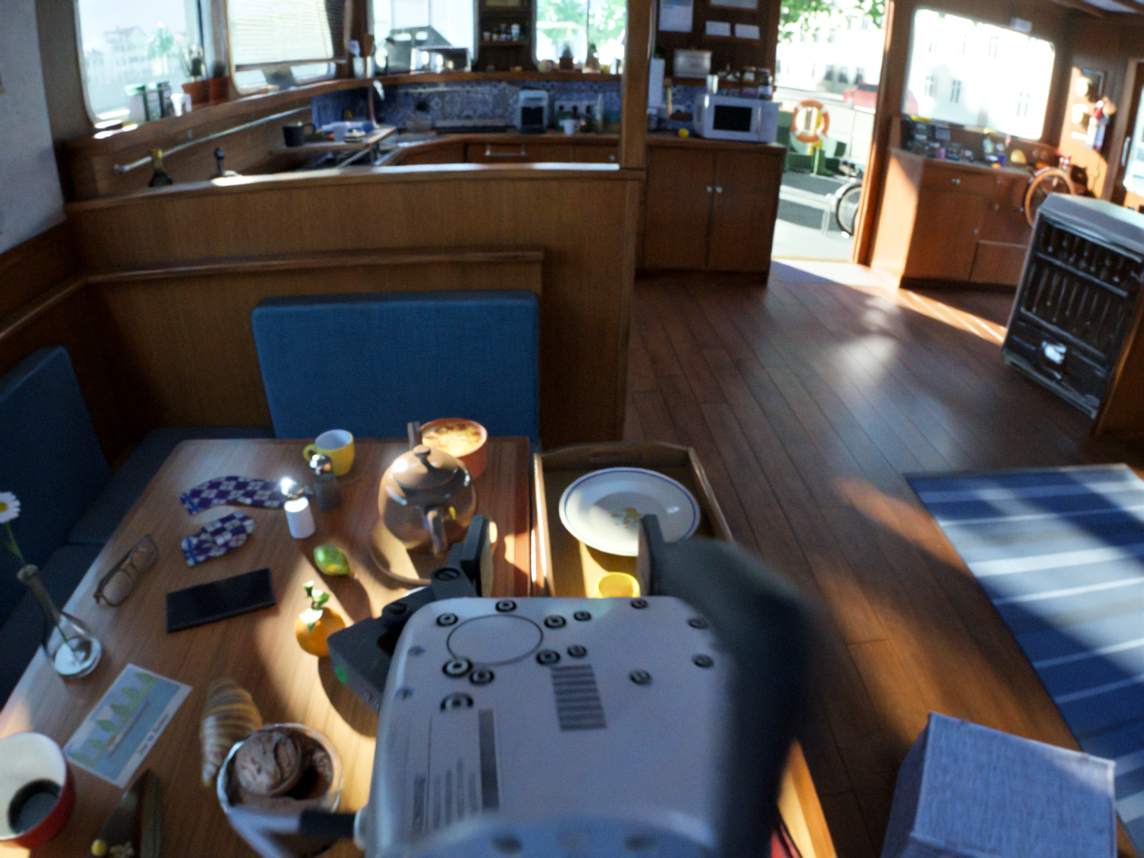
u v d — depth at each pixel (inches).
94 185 56.23
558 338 66.23
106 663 26.68
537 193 58.64
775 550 78.67
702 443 99.30
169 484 39.25
